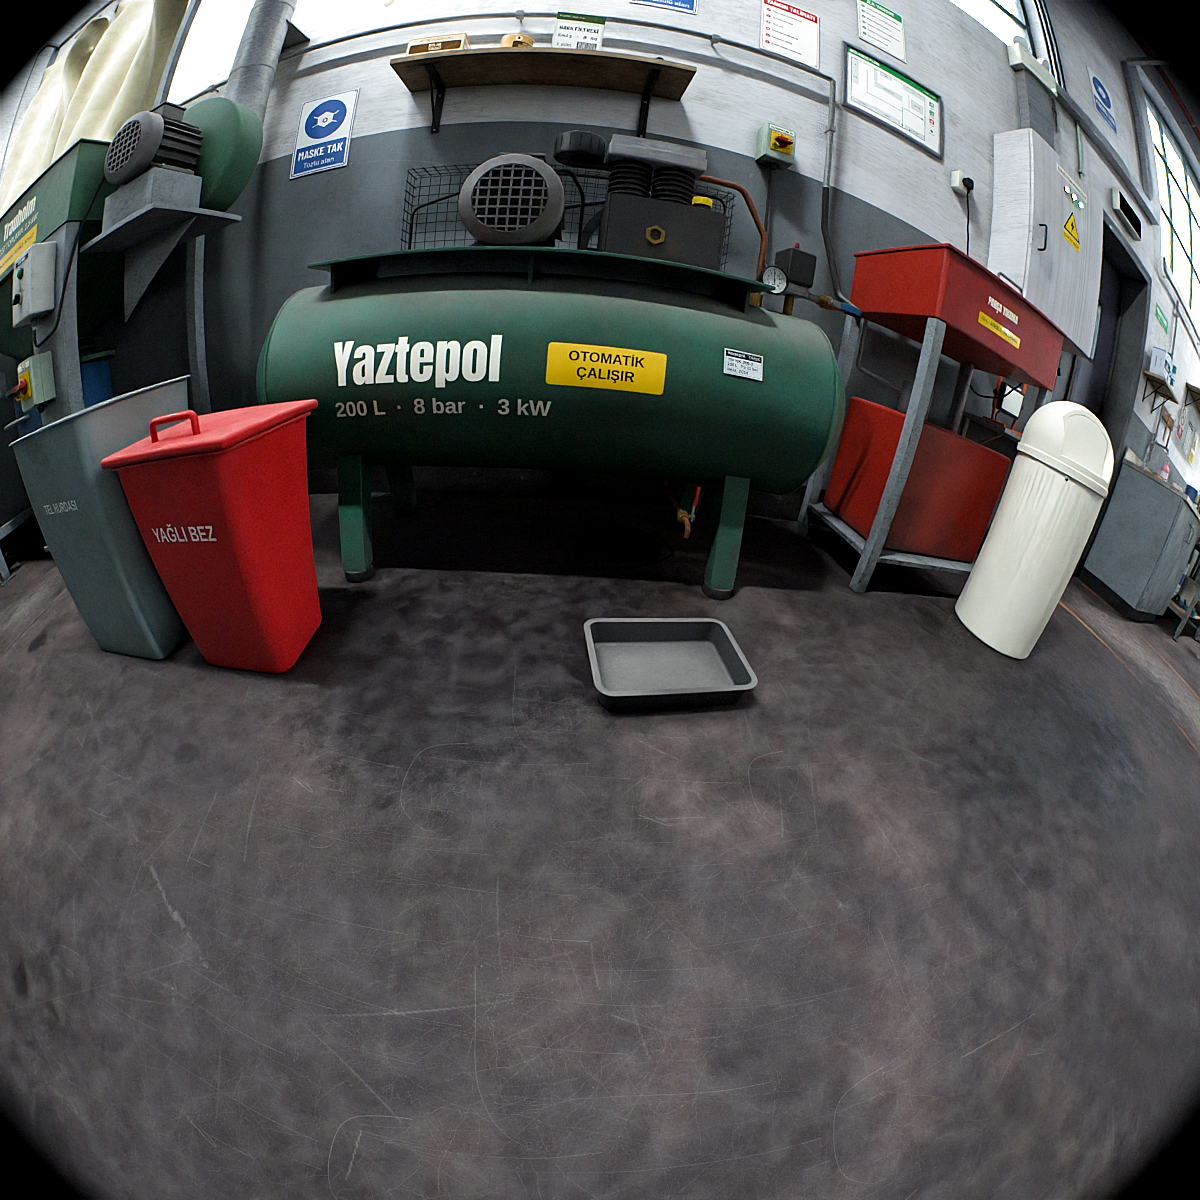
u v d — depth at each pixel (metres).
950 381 1.224
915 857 0.470
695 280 0.764
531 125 0.768
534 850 0.478
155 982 0.202
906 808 0.543
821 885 0.449
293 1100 0.173
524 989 0.338
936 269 0.655
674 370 0.722
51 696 0.428
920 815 0.530
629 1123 0.224
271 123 0.575
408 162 0.789
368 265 0.662
